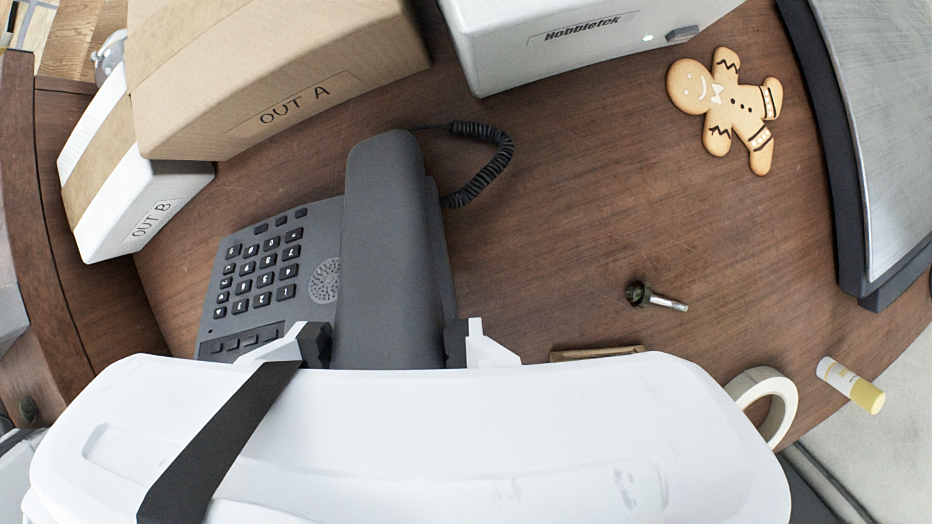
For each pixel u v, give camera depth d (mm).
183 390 82
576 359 268
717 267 264
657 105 246
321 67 185
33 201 178
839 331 265
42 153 190
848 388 220
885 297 211
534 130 256
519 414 80
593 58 221
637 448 66
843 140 197
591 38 176
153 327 307
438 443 72
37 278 174
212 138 211
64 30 557
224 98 169
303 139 267
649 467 63
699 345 277
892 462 366
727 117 235
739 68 227
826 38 167
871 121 171
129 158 196
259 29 158
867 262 197
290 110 228
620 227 264
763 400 284
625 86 245
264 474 63
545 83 249
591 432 72
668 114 246
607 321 278
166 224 288
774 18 219
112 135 194
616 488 59
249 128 226
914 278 203
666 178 255
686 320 274
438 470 65
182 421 71
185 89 166
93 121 193
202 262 292
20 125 157
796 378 278
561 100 251
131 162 197
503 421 78
